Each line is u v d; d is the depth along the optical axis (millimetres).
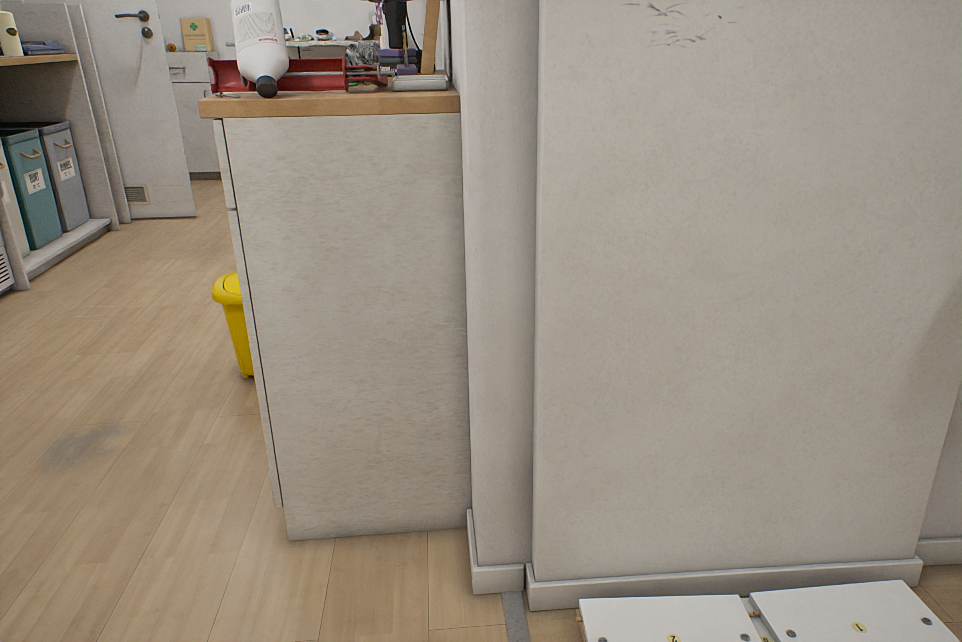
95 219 3768
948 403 1189
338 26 5036
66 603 1329
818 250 1064
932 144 1015
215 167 5025
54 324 2596
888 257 1078
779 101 973
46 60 3197
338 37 5063
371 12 5011
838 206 1039
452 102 1158
